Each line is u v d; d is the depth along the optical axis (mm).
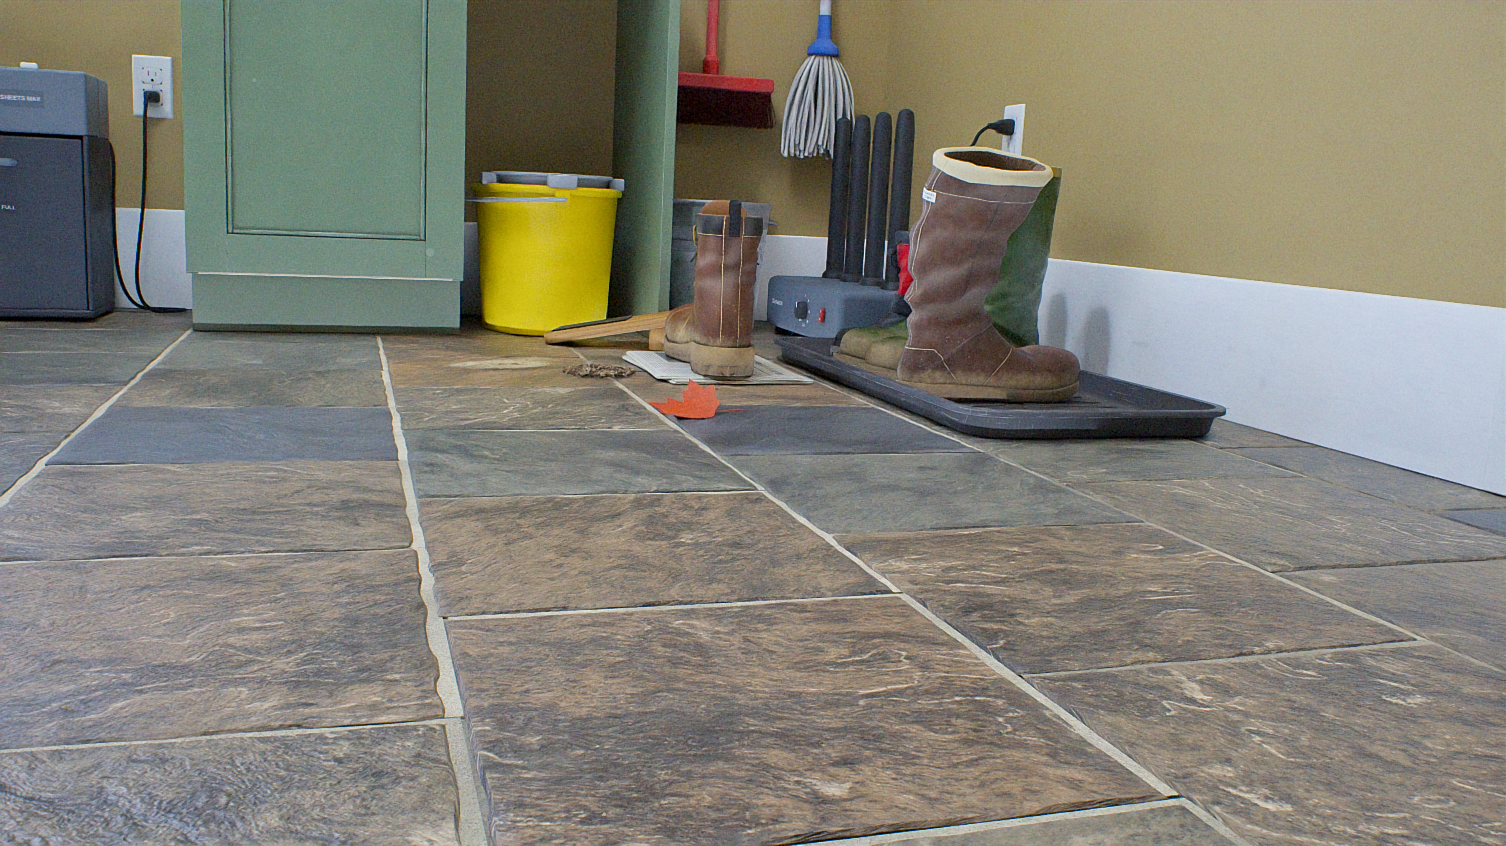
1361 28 1475
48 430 1231
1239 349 1664
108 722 584
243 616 736
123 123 2342
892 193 2230
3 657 654
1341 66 1506
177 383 1550
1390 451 1420
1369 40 1464
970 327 1661
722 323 1754
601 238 2277
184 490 1024
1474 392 1311
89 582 781
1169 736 633
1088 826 533
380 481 1091
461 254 2113
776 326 2546
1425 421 1372
